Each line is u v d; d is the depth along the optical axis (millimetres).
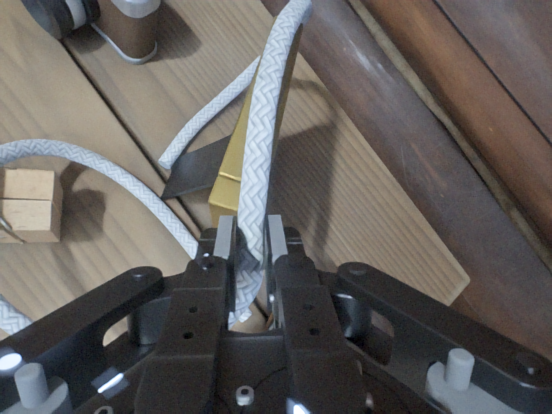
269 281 135
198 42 362
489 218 404
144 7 279
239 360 87
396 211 382
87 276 286
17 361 84
